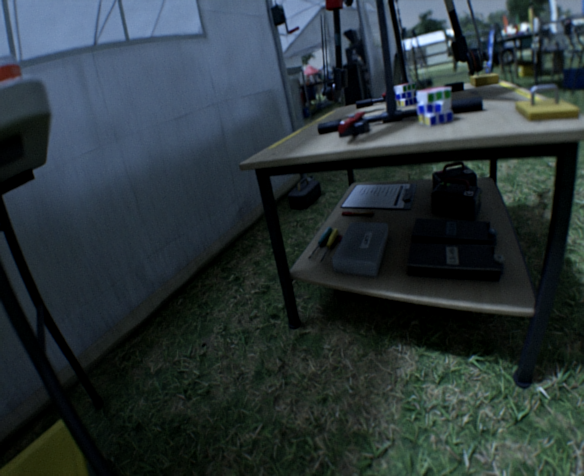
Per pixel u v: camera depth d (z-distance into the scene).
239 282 1.166
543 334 0.332
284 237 1.409
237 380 0.705
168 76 1.169
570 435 0.243
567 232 0.275
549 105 0.292
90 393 0.669
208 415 0.621
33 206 0.708
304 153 0.564
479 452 0.332
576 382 0.300
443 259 0.560
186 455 0.526
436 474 0.342
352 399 0.552
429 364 0.544
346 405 0.545
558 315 0.439
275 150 0.708
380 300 0.800
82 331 0.827
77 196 0.841
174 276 1.191
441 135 0.380
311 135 0.749
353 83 3.975
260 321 0.904
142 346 0.934
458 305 0.466
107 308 0.918
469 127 0.371
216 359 0.798
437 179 0.858
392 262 0.675
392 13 0.745
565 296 0.462
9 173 0.447
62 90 0.783
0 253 0.609
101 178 0.919
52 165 0.764
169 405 0.671
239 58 1.567
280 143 0.790
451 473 0.330
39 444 0.406
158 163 1.133
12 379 0.594
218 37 1.426
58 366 0.736
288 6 8.175
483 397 0.411
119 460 0.525
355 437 0.472
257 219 1.700
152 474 0.489
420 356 0.574
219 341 0.869
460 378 0.474
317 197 1.738
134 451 0.547
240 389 0.675
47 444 0.409
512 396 0.371
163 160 1.154
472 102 0.442
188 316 1.030
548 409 0.306
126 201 1.007
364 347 0.670
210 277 1.257
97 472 0.303
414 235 0.695
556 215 0.285
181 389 0.693
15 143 0.251
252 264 1.271
